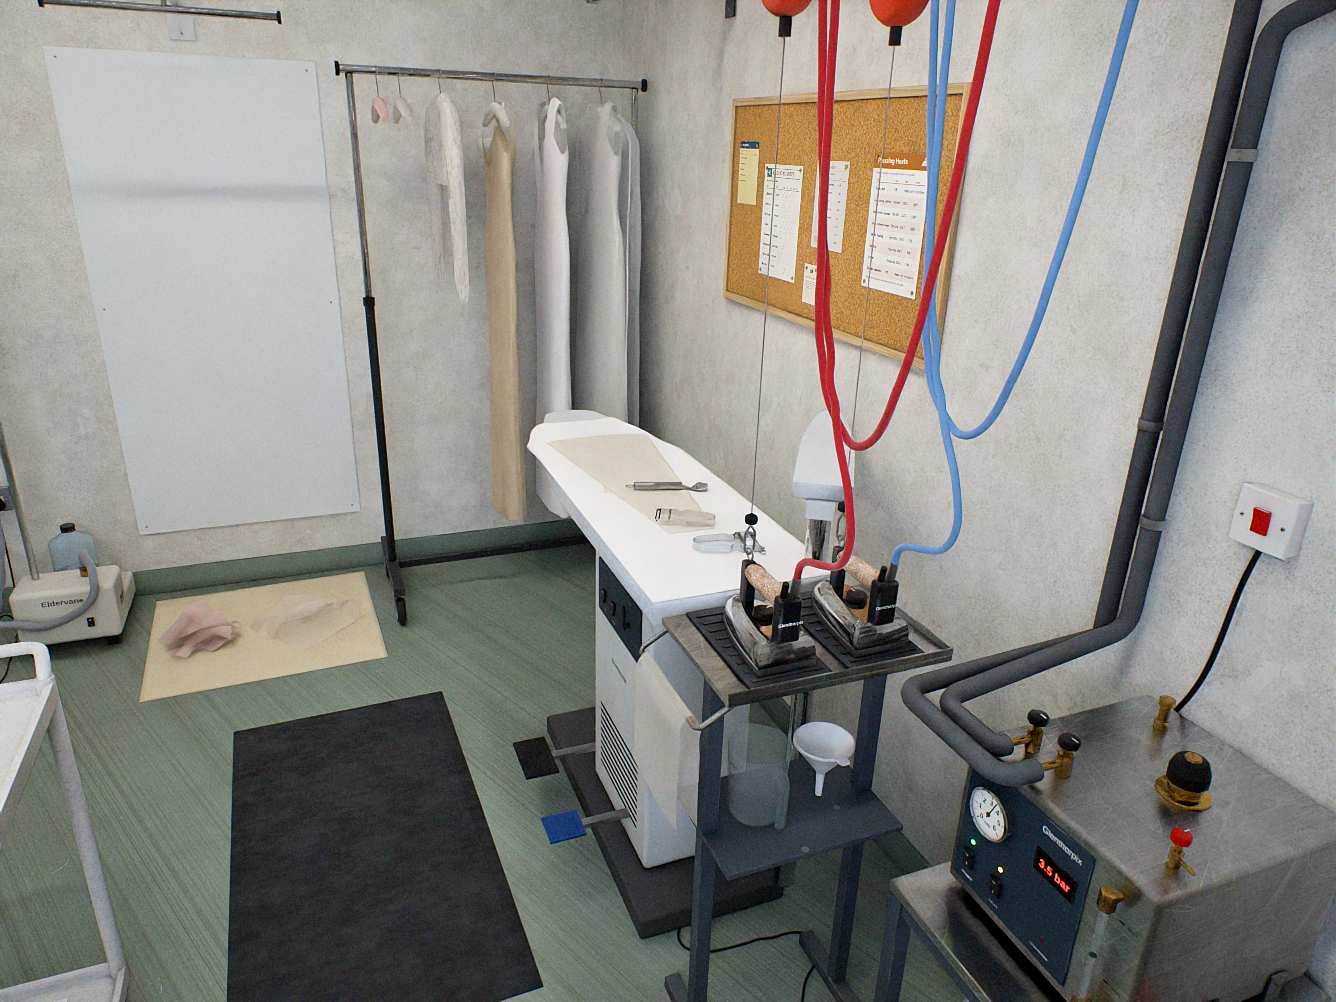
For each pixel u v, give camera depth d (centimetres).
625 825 228.3
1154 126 140.3
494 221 315.6
